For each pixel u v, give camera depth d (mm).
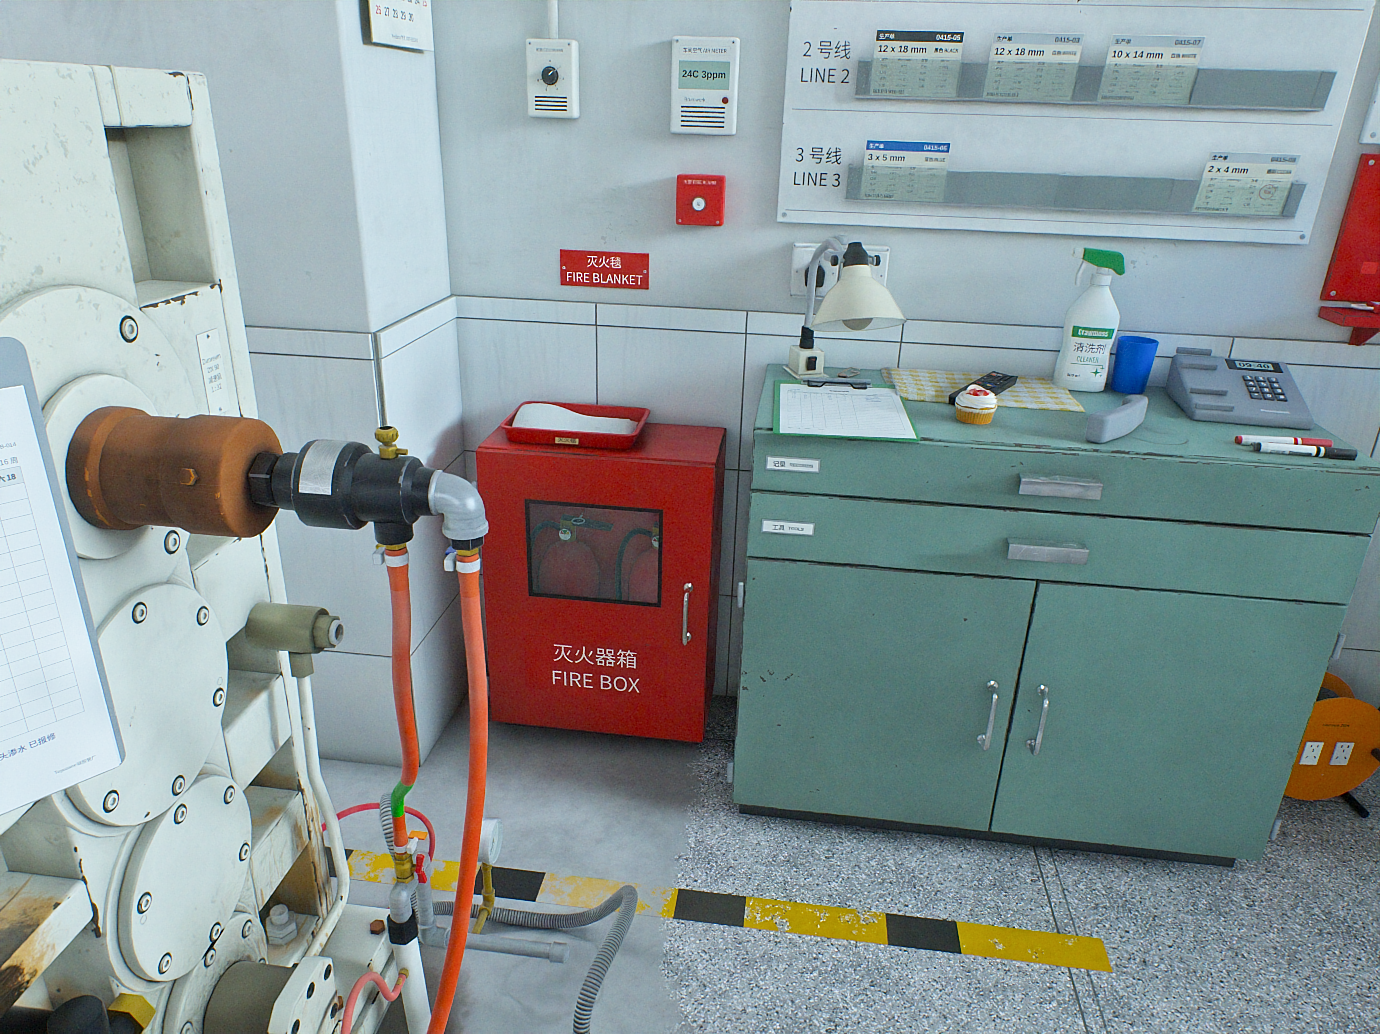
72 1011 811
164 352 884
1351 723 1850
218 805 1014
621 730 2036
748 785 1791
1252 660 1563
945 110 1709
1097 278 1722
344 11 1448
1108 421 1481
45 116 743
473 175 1875
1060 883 1735
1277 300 1776
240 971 1052
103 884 876
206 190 947
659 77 1763
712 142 1795
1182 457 1465
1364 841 1861
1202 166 1691
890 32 1644
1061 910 1676
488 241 1922
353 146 1514
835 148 1757
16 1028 811
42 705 682
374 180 1589
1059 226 1760
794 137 1759
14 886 842
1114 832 1727
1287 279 1759
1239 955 1596
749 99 1758
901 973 1543
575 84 1754
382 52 1582
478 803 880
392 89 1629
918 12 1655
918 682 1659
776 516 1572
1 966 767
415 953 1261
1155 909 1684
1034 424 1589
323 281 1604
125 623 848
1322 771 1895
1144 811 1702
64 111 761
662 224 1865
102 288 817
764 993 1500
